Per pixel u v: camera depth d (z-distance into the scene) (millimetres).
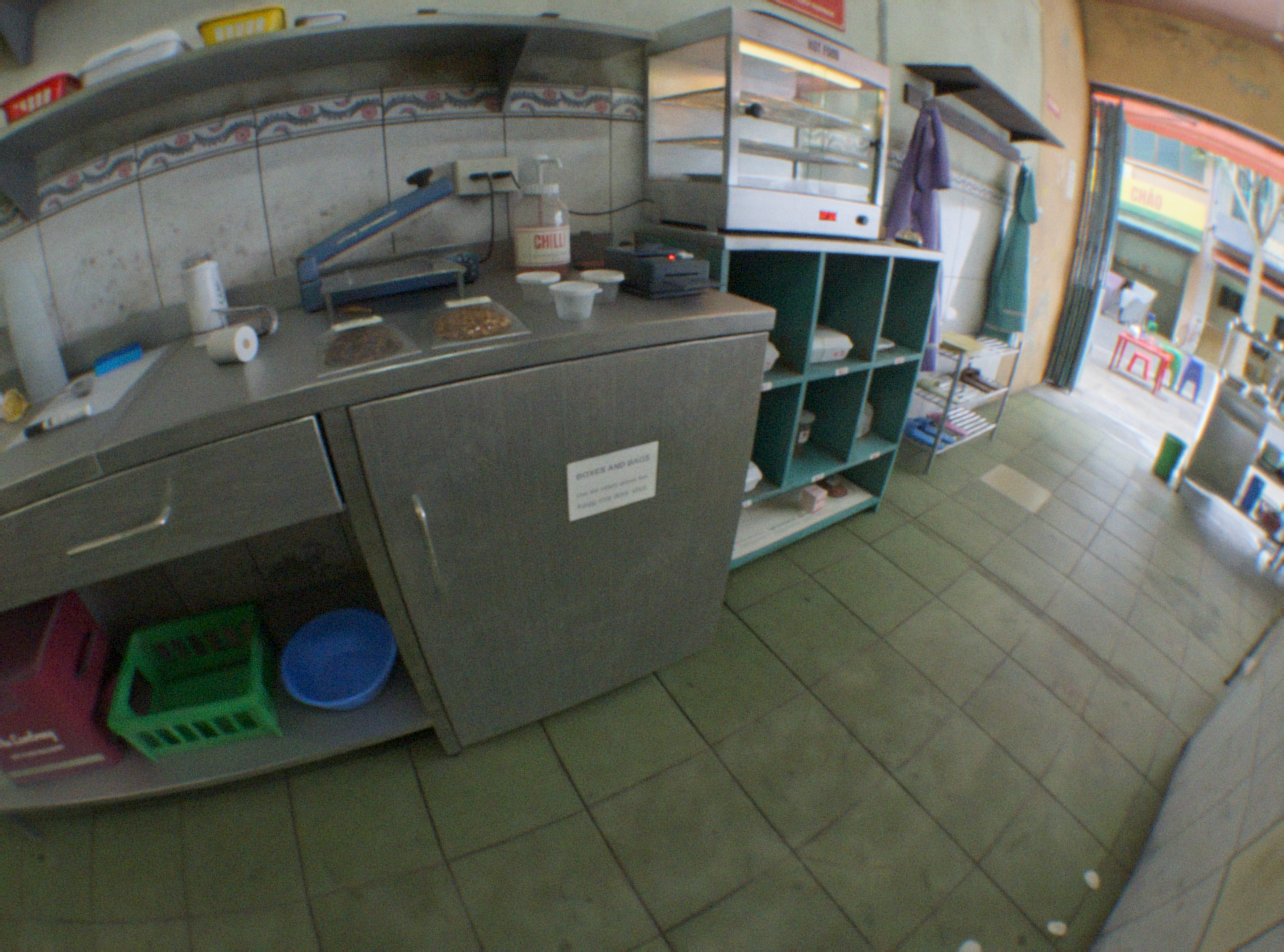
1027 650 1132
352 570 1262
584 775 972
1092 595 1266
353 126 769
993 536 1582
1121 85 1493
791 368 1201
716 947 652
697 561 984
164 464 458
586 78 909
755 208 906
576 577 850
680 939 671
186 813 773
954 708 1024
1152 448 2241
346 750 844
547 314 707
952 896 641
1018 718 957
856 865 749
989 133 1511
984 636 1202
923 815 810
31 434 442
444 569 717
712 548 986
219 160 679
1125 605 1196
